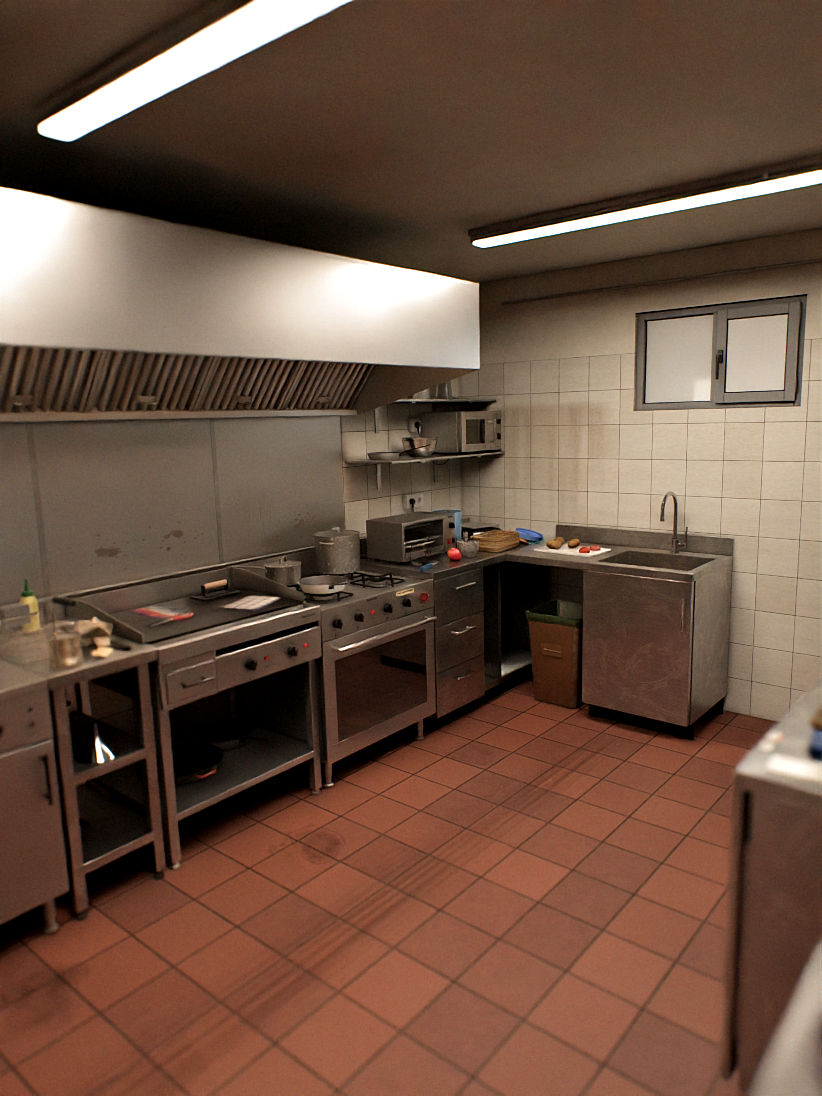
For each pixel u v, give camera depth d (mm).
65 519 3251
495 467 5178
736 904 1779
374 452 4548
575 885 2821
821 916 1657
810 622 4057
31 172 2626
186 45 1645
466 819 3302
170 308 2457
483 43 1800
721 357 4143
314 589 3575
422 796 3513
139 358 3149
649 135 2430
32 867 2511
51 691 2551
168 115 2172
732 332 4107
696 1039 2116
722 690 4330
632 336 4443
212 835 3228
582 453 4754
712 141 2499
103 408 3220
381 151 2511
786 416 3985
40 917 2718
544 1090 1969
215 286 2577
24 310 2119
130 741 2894
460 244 3901
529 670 5020
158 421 3542
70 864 2659
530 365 4895
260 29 1563
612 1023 2179
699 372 4291
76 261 2216
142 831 2889
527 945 2509
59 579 3254
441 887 2830
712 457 4255
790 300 3921
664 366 4411
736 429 4152
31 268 2123
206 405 3599
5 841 2437
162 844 2919
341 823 3297
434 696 4105
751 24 1745
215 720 3760
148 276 2390
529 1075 2015
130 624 3136
